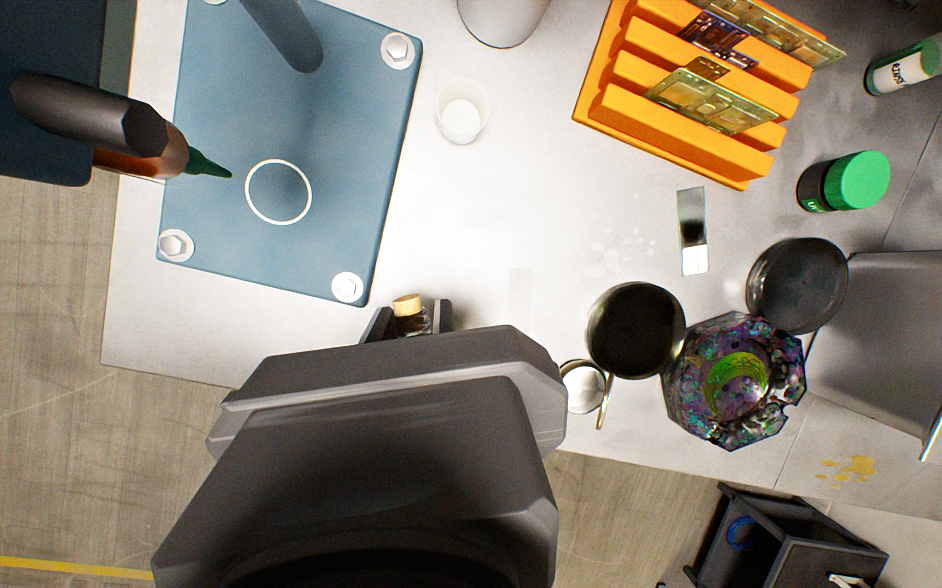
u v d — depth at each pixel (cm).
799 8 25.3
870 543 125.1
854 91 27.0
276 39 17.7
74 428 106.3
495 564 5.9
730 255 28.3
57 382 103.3
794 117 26.8
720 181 26.6
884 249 30.0
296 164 21.9
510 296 26.7
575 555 138.6
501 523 6.1
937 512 36.8
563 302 27.3
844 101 27.0
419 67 22.4
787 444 32.6
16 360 100.9
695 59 20.8
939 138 28.6
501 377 9.3
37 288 98.1
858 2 25.7
